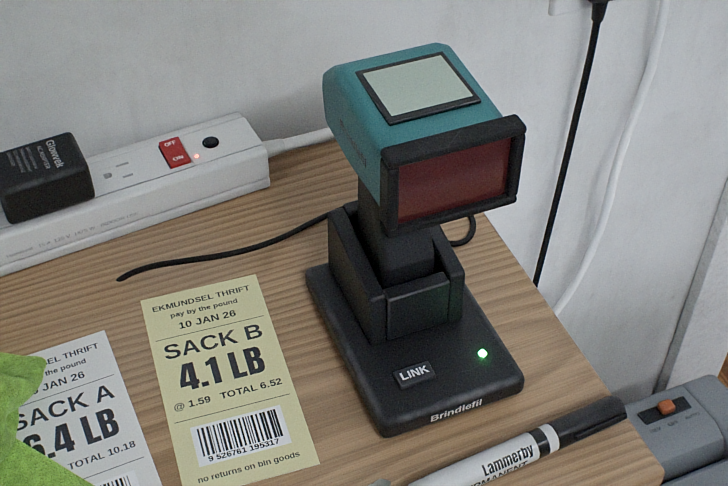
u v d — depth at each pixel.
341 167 0.728
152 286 0.646
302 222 0.688
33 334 0.618
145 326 0.622
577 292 1.049
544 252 0.948
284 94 0.728
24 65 0.633
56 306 0.634
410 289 0.569
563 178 0.883
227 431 0.567
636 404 1.088
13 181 0.621
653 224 1.019
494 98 0.812
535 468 0.550
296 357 0.605
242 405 0.579
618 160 0.880
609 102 0.868
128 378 0.594
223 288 0.643
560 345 0.611
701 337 1.186
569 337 0.616
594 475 0.547
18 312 0.630
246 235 0.679
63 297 0.639
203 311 0.630
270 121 0.740
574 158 0.901
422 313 0.582
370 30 0.718
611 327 1.124
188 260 0.643
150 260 0.662
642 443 0.561
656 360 1.218
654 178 0.967
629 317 1.124
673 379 1.232
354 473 0.549
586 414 0.557
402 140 0.459
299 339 0.615
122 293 0.642
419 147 0.451
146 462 0.552
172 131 0.712
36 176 0.625
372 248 0.573
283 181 0.717
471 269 0.656
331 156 0.736
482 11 0.746
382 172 0.456
